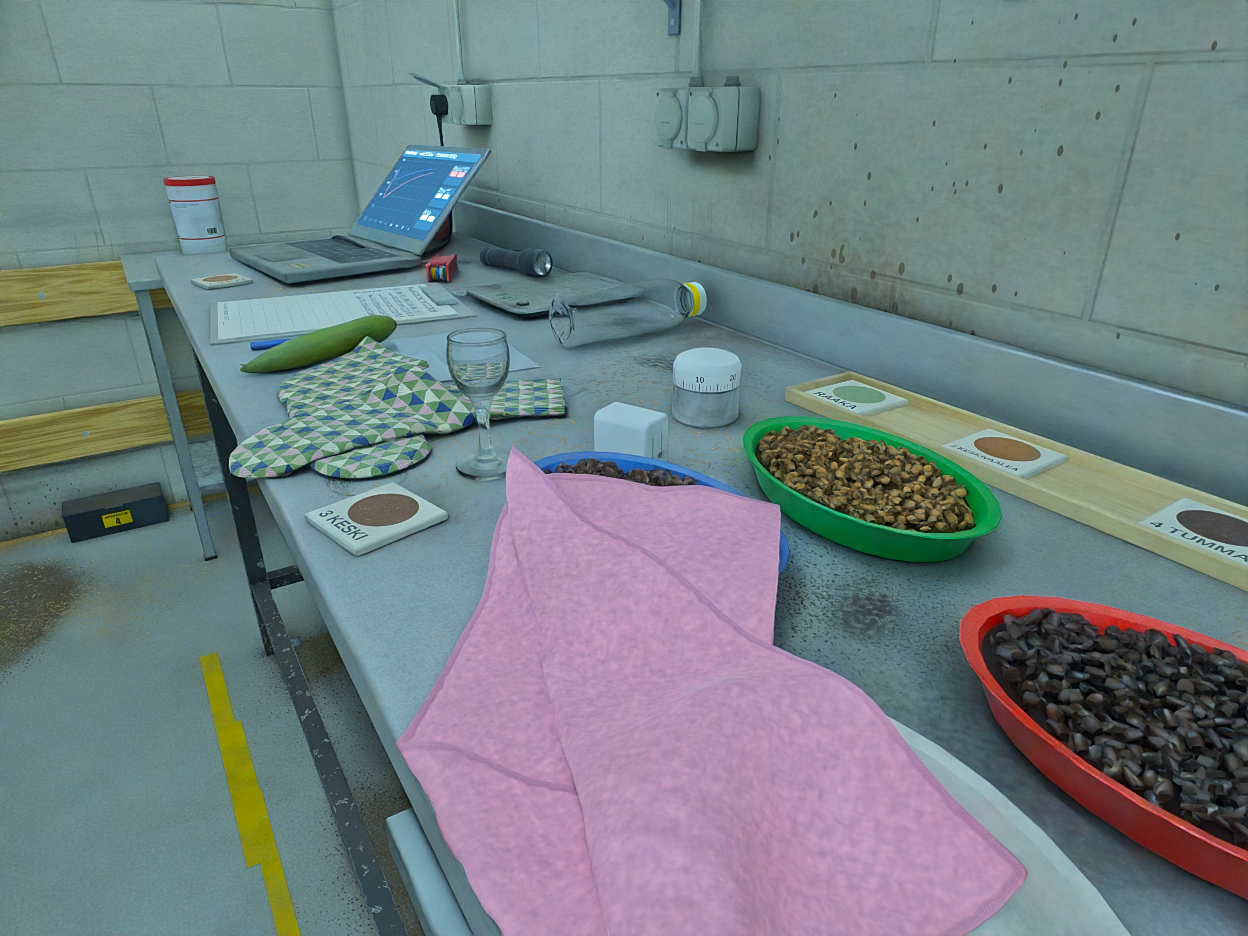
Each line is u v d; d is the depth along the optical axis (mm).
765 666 382
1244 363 577
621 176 1204
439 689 397
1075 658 369
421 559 512
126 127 2100
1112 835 321
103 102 2056
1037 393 690
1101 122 621
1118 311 642
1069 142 645
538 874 296
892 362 816
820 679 361
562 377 847
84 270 2139
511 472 508
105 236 2160
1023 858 287
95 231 2144
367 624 449
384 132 2104
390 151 2098
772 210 949
